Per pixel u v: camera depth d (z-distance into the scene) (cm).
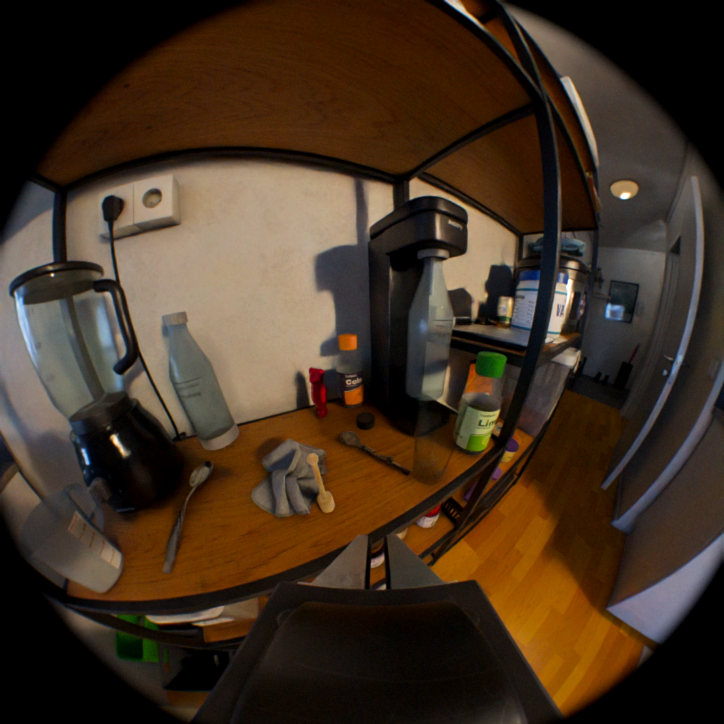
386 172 33.5
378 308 37.1
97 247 13.9
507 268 75.3
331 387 51.7
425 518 45.4
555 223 16.0
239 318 34.5
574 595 34.9
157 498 17.8
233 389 38.6
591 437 124.4
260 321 36.9
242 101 10.2
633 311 167.6
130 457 15.3
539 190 33.9
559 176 13.1
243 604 22.2
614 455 91.1
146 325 24.8
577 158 16.7
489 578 56.0
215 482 24.3
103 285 11.1
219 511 19.9
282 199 29.4
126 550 10.1
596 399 183.1
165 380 29.9
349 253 40.9
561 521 70.4
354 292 45.2
